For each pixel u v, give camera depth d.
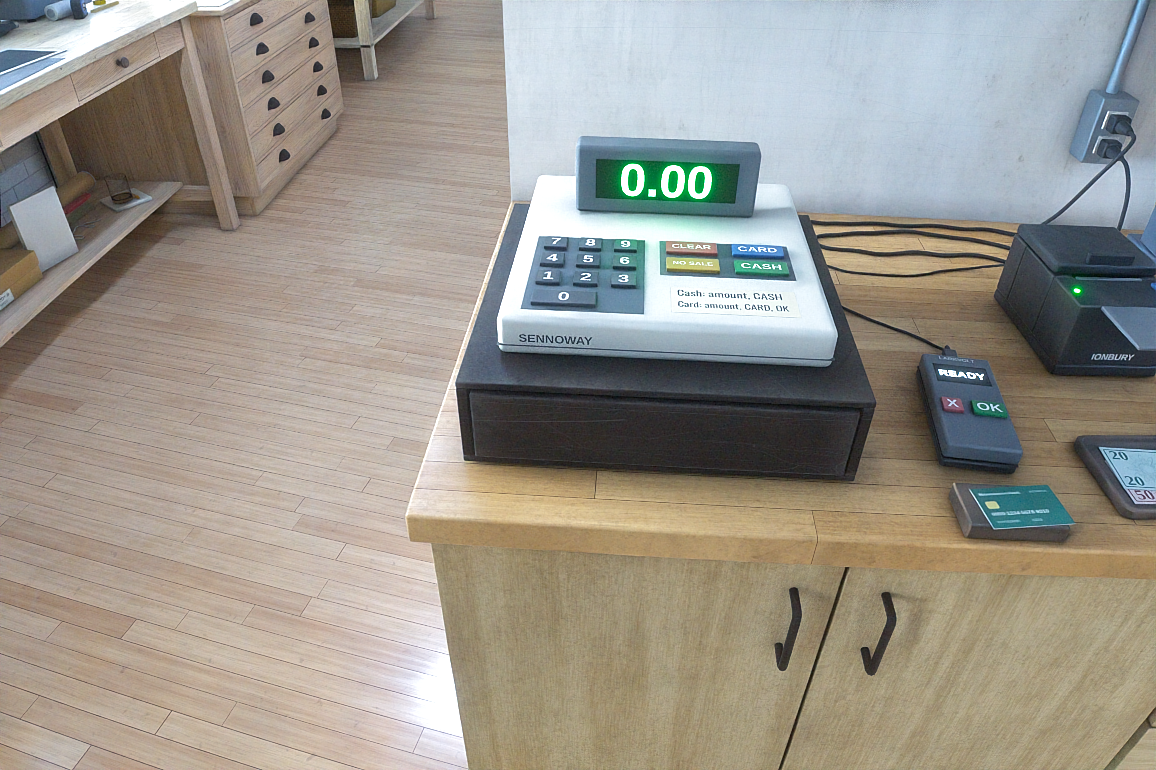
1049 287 0.984
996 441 0.825
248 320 2.768
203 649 1.707
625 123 1.290
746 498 0.809
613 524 0.780
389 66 5.313
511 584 0.884
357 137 4.219
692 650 0.935
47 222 2.616
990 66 1.192
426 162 3.936
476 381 0.784
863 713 0.992
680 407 0.776
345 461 2.196
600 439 0.808
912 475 0.837
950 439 0.828
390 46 5.736
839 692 0.968
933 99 1.229
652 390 0.775
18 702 1.589
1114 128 1.162
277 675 1.660
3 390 2.436
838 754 1.056
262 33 3.280
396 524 2.011
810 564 0.787
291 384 2.474
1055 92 1.206
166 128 3.204
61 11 2.640
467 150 4.068
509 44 1.228
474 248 3.205
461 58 5.471
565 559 0.853
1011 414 0.920
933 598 0.851
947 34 1.170
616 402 0.779
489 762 1.131
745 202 0.966
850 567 0.831
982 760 1.045
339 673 1.668
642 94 1.260
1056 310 0.967
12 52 2.303
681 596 0.876
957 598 0.849
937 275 1.185
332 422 2.329
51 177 3.269
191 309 2.825
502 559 0.860
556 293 0.822
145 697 1.610
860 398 0.767
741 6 1.170
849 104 1.245
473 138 4.208
